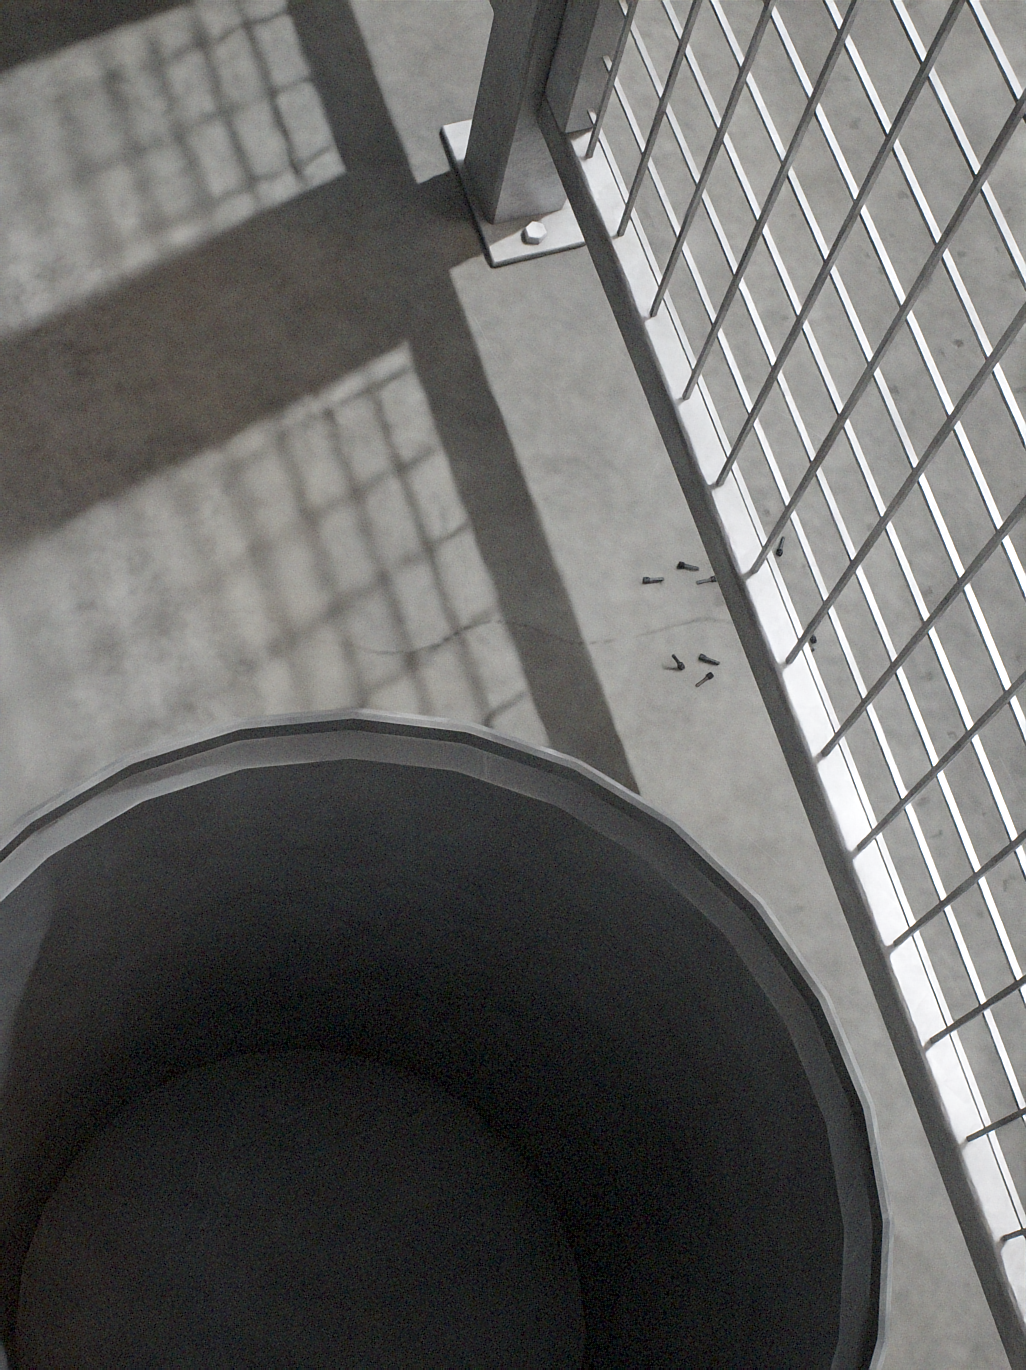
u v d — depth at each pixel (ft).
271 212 4.556
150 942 3.152
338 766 2.706
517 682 4.286
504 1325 3.881
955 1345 3.969
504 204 4.519
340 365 4.460
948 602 3.145
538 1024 3.409
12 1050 3.055
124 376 4.399
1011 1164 4.090
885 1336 2.465
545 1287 3.911
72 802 2.579
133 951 3.140
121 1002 3.327
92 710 4.171
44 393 4.367
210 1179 3.905
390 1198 3.931
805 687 3.818
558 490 4.426
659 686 4.317
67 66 4.616
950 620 4.435
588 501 4.426
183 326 4.449
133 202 4.528
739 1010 2.748
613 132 4.714
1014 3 4.959
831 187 4.733
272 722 2.618
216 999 3.579
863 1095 2.554
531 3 3.932
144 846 2.783
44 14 4.652
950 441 4.566
